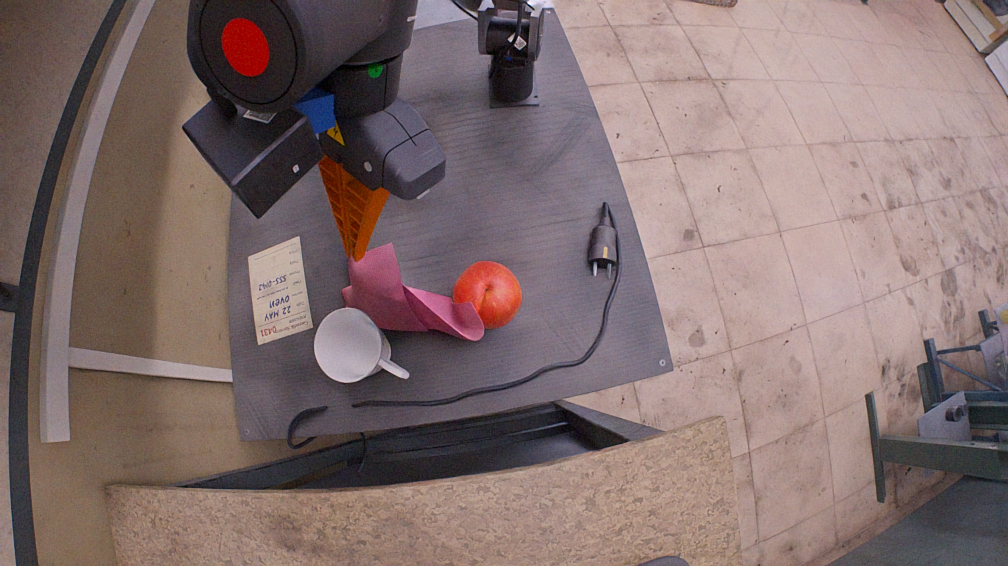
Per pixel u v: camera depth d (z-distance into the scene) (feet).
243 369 1.802
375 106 0.672
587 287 1.853
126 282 1.191
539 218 1.937
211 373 1.631
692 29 5.831
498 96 2.077
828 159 5.177
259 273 1.917
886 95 5.560
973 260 4.670
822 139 5.270
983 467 2.340
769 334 4.582
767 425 4.307
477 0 2.339
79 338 0.914
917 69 5.800
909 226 4.870
